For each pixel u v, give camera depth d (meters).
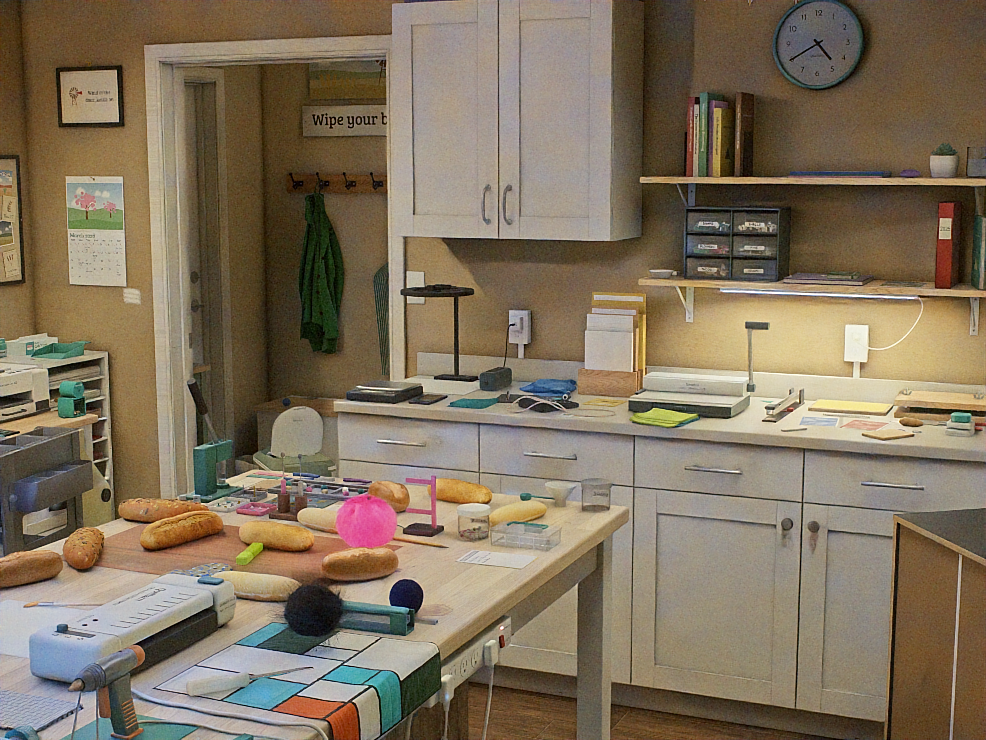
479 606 2.511
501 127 4.540
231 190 7.050
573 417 4.267
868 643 4.007
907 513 3.554
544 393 4.691
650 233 4.724
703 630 4.199
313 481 3.430
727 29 4.529
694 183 4.638
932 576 3.392
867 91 4.384
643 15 4.623
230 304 7.072
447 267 5.038
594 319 4.644
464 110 4.591
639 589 4.253
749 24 4.499
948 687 3.337
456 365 4.969
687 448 4.132
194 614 2.342
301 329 7.139
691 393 4.421
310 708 2.044
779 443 3.996
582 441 4.260
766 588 4.104
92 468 3.516
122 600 2.312
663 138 4.662
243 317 7.215
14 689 2.118
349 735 2.039
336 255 7.173
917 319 4.248
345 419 4.577
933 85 4.305
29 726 1.800
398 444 4.463
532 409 4.373
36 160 5.697
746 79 4.527
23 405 5.136
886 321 4.458
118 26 5.452
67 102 5.586
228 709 2.042
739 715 4.262
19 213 5.668
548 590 2.904
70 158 5.629
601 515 3.145
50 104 5.631
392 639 2.337
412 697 2.221
